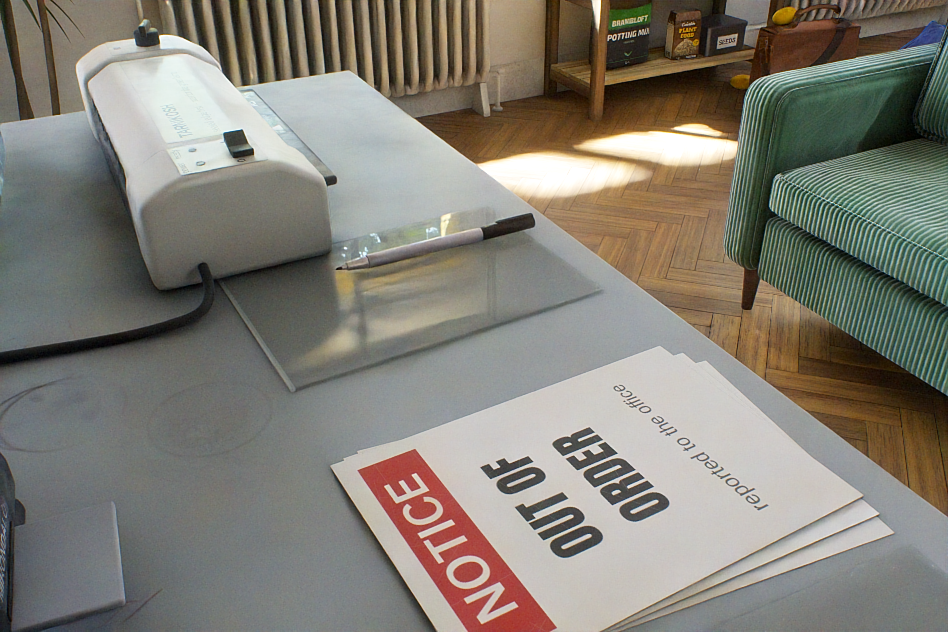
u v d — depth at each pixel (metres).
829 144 2.036
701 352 0.527
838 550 0.394
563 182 2.980
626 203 2.832
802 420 0.472
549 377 0.508
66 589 0.346
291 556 0.396
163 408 0.489
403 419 0.478
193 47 0.841
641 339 0.540
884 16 4.452
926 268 1.660
